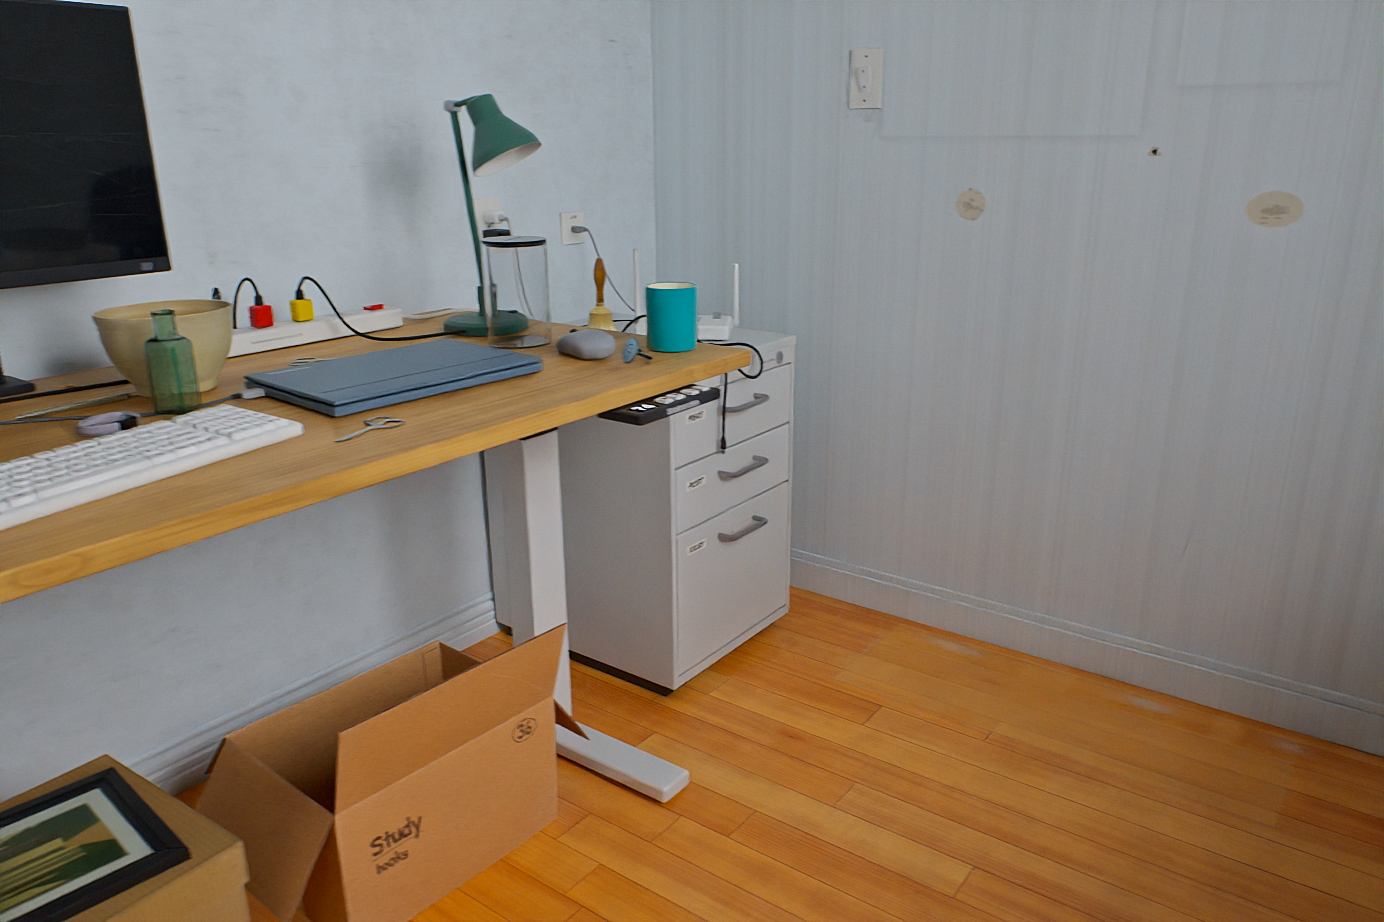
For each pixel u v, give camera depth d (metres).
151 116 1.503
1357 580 1.760
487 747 1.485
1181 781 1.730
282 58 1.648
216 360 1.300
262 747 1.521
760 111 2.226
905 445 2.219
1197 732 1.871
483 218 2.035
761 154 2.251
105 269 1.288
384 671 1.669
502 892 1.486
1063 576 2.078
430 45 1.870
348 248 1.808
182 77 1.528
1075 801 1.680
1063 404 1.989
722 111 2.283
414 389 1.266
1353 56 1.582
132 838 1.197
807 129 2.169
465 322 1.678
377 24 1.775
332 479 0.995
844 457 2.320
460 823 1.472
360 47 1.757
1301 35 1.614
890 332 2.173
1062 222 1.904
